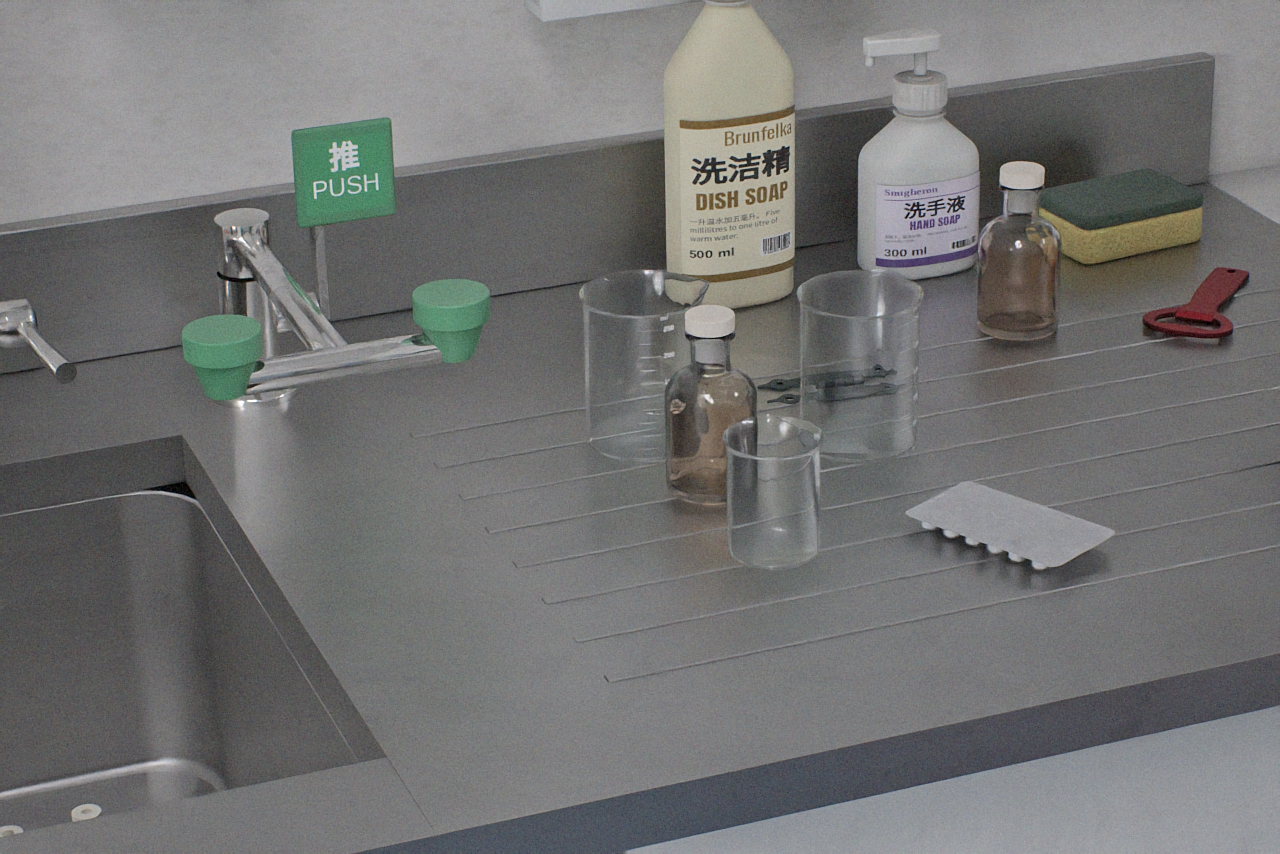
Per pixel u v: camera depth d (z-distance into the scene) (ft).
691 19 6.548
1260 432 5.860
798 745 4.833
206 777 6.137
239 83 6.239
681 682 5.023
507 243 6.520
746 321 6.406
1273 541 5.435
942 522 5.464
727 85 6.260
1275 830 5.373
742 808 4.800
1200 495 5.617
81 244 6.182
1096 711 4.982
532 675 5.054
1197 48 7.030
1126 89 6.931
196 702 6.111
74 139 6.159
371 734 4.898
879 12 6.703
